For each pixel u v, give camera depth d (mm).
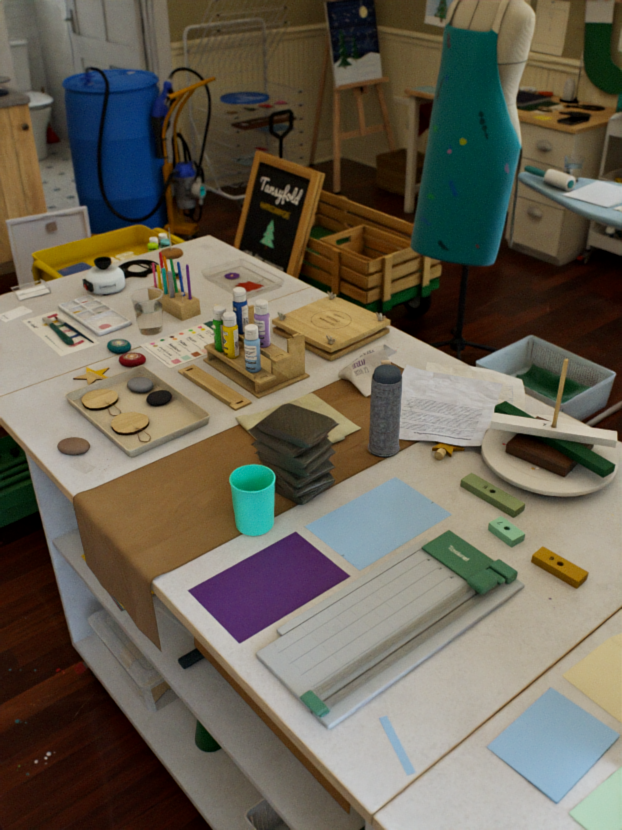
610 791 994
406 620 1216
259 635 1209
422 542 1360
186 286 2232
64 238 4184
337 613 1228
